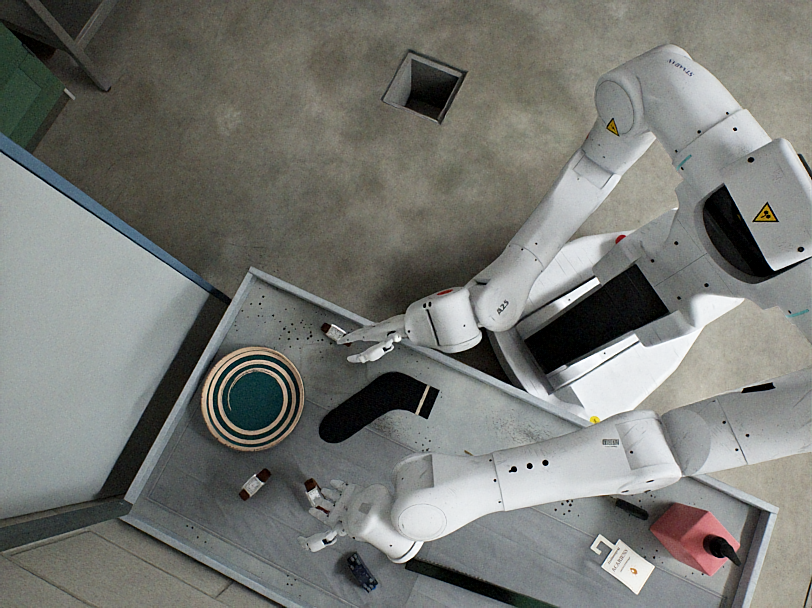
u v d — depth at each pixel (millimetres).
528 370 1542
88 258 786
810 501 1758
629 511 1038
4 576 715
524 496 720
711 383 1849
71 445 942
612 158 874
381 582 1034
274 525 1059
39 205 663
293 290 1138
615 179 956
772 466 1785
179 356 1188
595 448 712
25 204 643
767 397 660
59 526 822
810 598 1692
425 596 1028
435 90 2298
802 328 643
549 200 962
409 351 1137
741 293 719
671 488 1071
